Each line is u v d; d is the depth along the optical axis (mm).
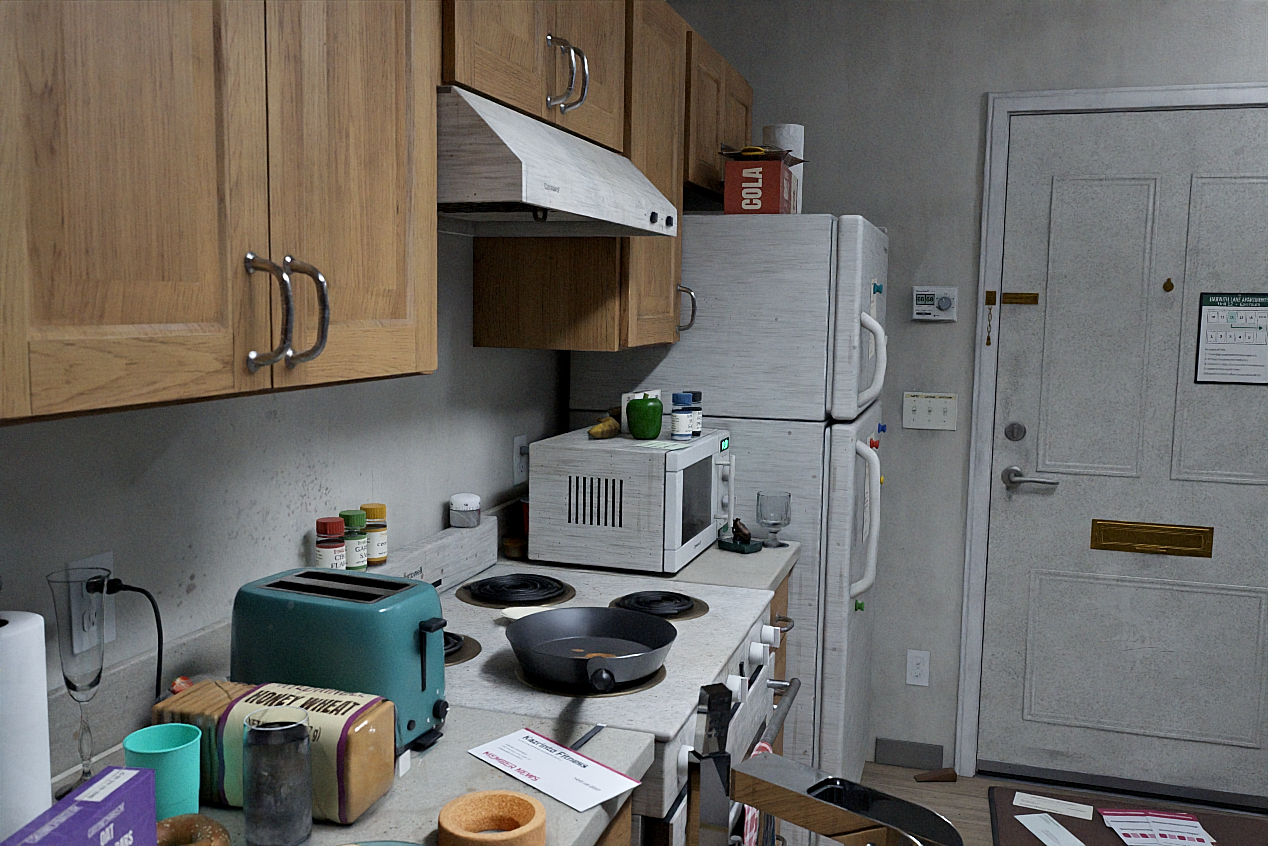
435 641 1392
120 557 1372
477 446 2345
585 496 2259
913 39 3299
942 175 3313
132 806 951
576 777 1282
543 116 1740
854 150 3382
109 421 1343
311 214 1164
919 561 3447
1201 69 3081
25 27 810
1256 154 3063
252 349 1070
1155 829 3081
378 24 1263
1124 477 3247
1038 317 3274
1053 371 3277
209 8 1000
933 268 3348
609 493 2242
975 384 3329
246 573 1613
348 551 1786
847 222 2500
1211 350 3141
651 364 2671
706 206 3212
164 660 1426
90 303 879
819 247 2524
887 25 3318
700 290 2617
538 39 1716
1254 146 3063
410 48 1338
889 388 3422
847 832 1250
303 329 1149
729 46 3464
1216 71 3070
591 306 2209
